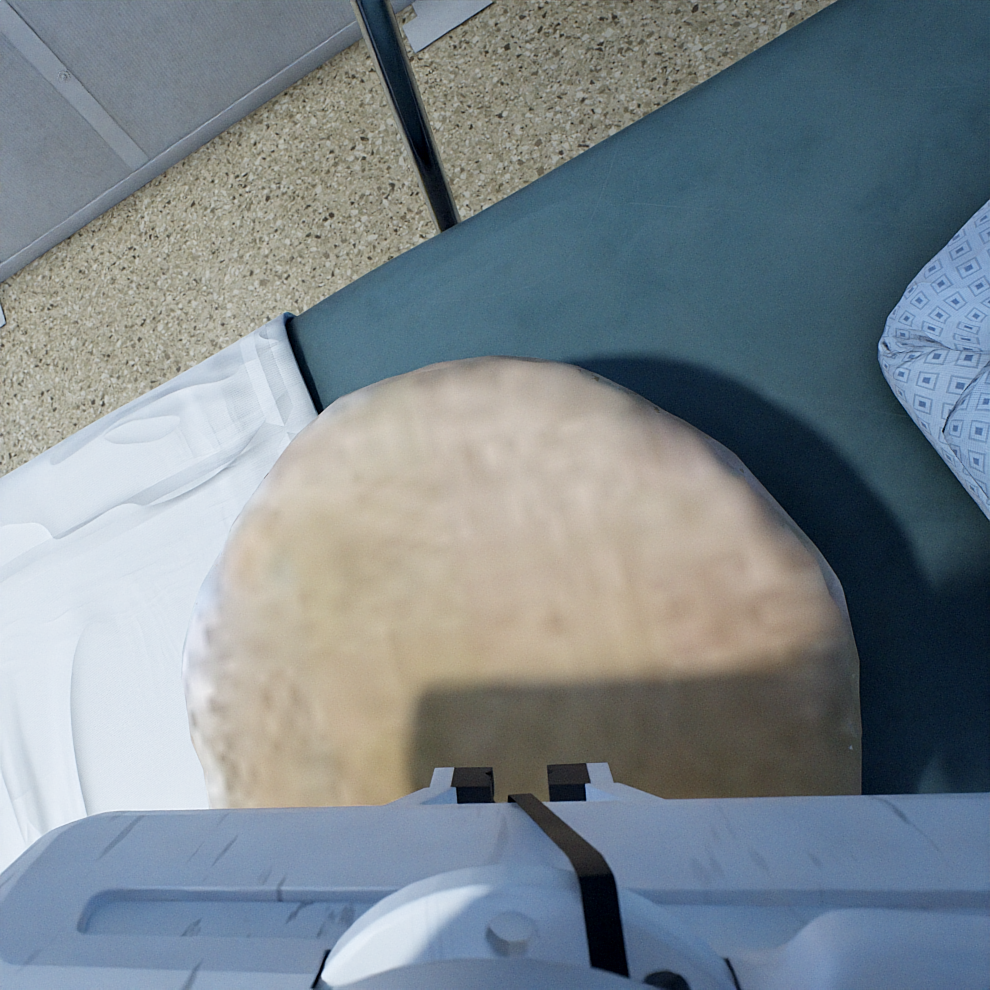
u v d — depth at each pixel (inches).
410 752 10.88
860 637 12.40
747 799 6.16
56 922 5.50
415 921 4.32
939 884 4.74
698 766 9.84
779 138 13.53
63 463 17.94
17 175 50.85
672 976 4.32
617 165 14.49
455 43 47.58
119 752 16.80
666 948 4.04
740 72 14.05
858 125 13.12
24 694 17.81
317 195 49.86
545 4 45.85
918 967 3.51
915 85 12.88
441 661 10.82
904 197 12.79
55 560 17.88
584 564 10.35
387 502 11.16
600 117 44.08
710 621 9.88
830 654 9.59
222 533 16.45
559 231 14.71
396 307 15.69
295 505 11.55
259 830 6.59
